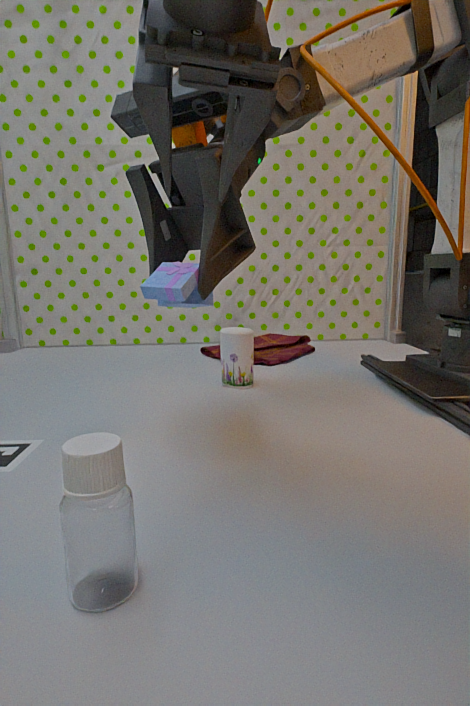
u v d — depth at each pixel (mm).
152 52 244
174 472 376
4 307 948
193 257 974
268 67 253
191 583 243
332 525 296
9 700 178
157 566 258
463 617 217
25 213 938
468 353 557
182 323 1003
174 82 357
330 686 182
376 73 461
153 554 268
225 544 277
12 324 956
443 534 284
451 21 459
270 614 221
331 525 296
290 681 185
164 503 327
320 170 949
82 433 469
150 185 400
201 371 743
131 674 189
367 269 998
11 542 282
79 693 181
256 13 276
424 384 546
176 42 247
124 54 885
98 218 947
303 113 442
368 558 262
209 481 359
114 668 192
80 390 637
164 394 610
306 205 963
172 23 247
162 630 212
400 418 501
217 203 365
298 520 302
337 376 696
